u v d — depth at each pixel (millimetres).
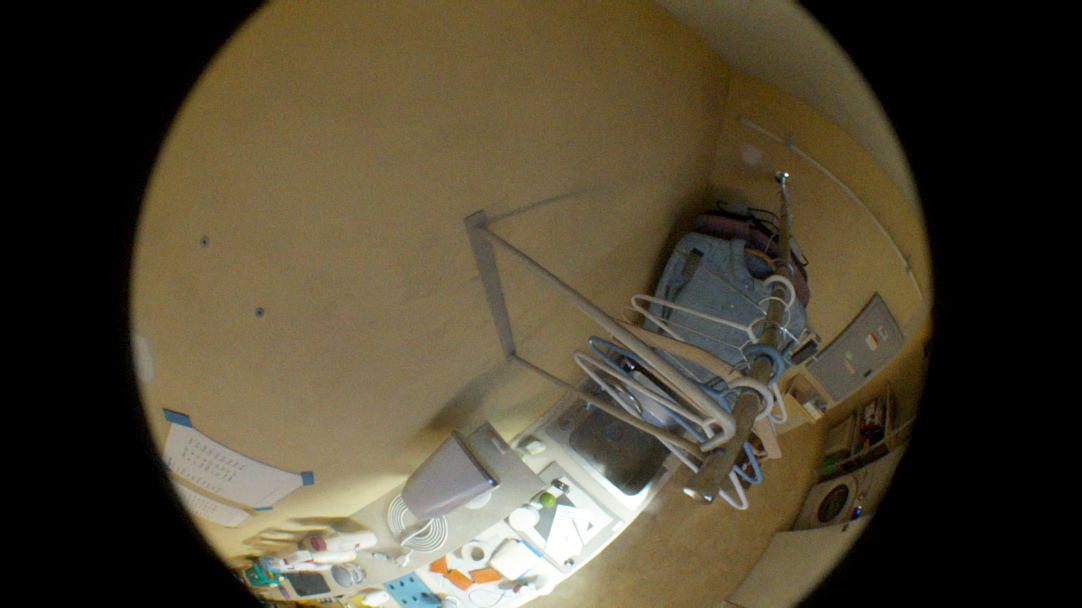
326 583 192
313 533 311
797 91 211
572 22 140
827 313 563
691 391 125
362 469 334
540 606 869
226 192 60
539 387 717
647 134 344
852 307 420
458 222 227
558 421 1040
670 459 869
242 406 120
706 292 648
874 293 280
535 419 965
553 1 112
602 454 1136
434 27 92
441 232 220
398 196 170
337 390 221
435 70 120
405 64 103
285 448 183
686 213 816
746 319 552
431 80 125
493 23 111
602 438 1191
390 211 173
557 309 487
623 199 417
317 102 81
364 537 331
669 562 983
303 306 153
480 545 669
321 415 216
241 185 69
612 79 223
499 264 302
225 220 68
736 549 841
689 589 726
